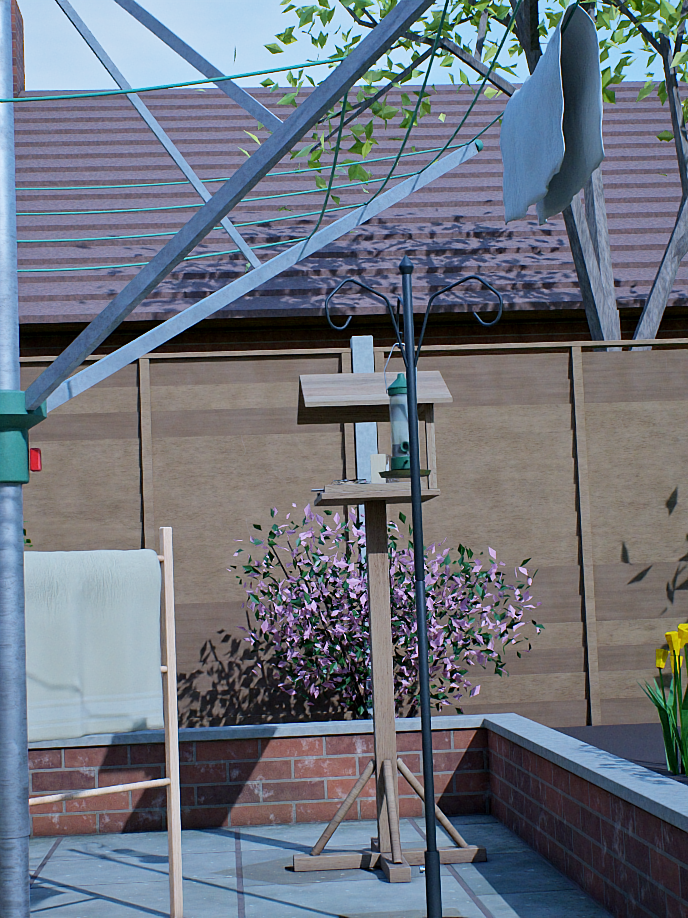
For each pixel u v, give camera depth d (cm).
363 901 408.4
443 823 460.8
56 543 657.9
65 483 660.1
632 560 675.5
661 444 680.4
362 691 659.3
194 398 667.1
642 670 670.6
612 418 679.8
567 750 437.6
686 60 837.7
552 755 438.4
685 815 312.8
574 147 216.7
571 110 216.9
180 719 654.6
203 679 657.4
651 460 678.9
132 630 388.9
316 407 484.7
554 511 674.9
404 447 386.9
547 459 675.4
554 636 669.7
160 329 225.9
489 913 388.6
